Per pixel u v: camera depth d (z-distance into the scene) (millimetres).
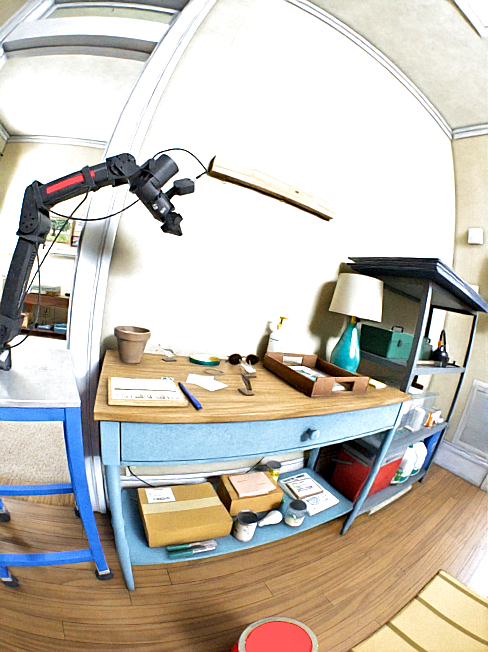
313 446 717
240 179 896
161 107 731
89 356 796
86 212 722
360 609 547
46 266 3250
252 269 1029
